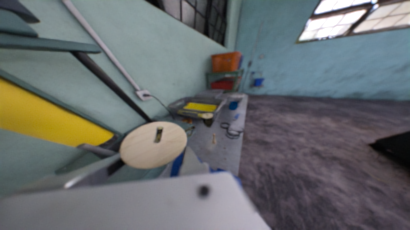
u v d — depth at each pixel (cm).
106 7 30.9
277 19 168.2
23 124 17.1
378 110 165.8
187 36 69.0
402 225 54.6
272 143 116.9
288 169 87.5
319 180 77.8
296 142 115.4
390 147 89.1
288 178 80.8
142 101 51.7
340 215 59.8
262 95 291.4
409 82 167.3
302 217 60.3
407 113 151.5
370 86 189.7
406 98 183.8
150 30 45.0
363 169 82.7
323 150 102.7
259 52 214.5
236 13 160.8
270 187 76.0
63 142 22.6
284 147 110.1
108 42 33.6
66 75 27.7
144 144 8.2
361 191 69.5
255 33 192.8
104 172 6.3
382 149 97.5
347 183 74.5
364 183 73.7
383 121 138.3
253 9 169.6
